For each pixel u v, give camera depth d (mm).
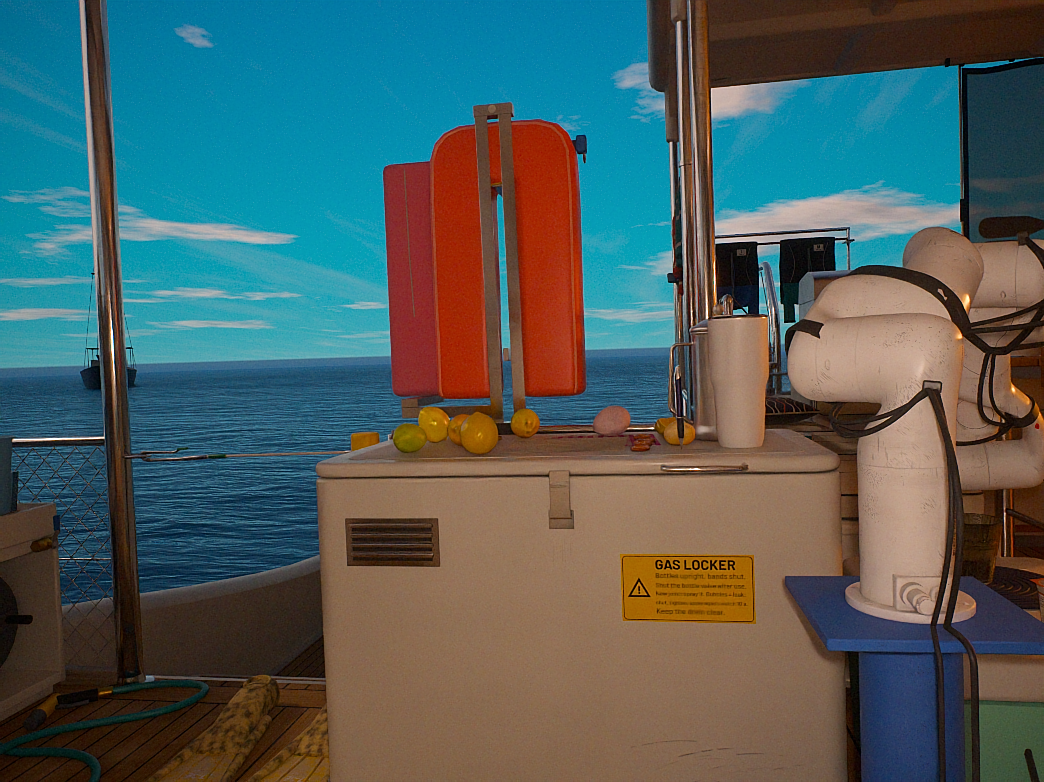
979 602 822
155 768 1508
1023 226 3338
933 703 777
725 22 2921
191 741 1613
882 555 796
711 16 2865
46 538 1820
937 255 895
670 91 3471
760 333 1231
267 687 1711
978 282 898
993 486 1172
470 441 1266
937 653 691
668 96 3493
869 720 819
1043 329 1011
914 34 3100
